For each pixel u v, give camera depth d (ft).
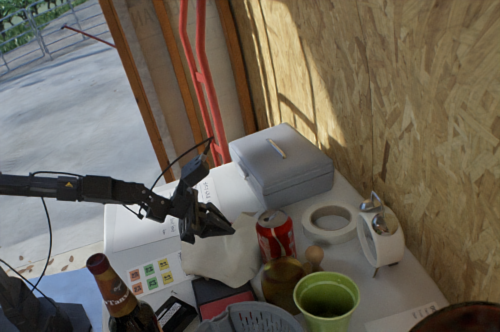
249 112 5.803
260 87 5.028
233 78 5.732
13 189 2.169
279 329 1.948
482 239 1.599
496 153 1.323
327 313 2.113
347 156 3.054
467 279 1.842
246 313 1.985
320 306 2.103
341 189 2.865
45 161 11.460
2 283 2.568
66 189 2.222
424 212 2.163
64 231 8.272
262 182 2.754
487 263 1.597
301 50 3.186
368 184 2.838
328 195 2.857
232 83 5.778
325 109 3.168
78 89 16.405
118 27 4.828
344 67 2.530
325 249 2.480
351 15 2.060
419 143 1.964
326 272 1.980
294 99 3.862
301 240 2.599
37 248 8.087
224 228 2.508
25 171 11.355
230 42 5.126
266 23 3.793
